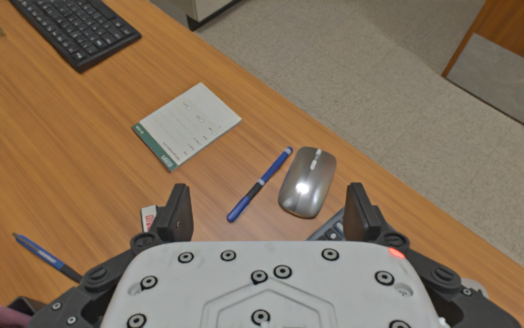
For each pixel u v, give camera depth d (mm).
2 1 747
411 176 1389
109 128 578
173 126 571
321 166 515
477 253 469
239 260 121
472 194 1347
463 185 1367
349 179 526
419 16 1873
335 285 110
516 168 1403
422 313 102
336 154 549
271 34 1811
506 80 1439
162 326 99
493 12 1326
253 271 116
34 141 566
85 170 538
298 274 114
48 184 526
